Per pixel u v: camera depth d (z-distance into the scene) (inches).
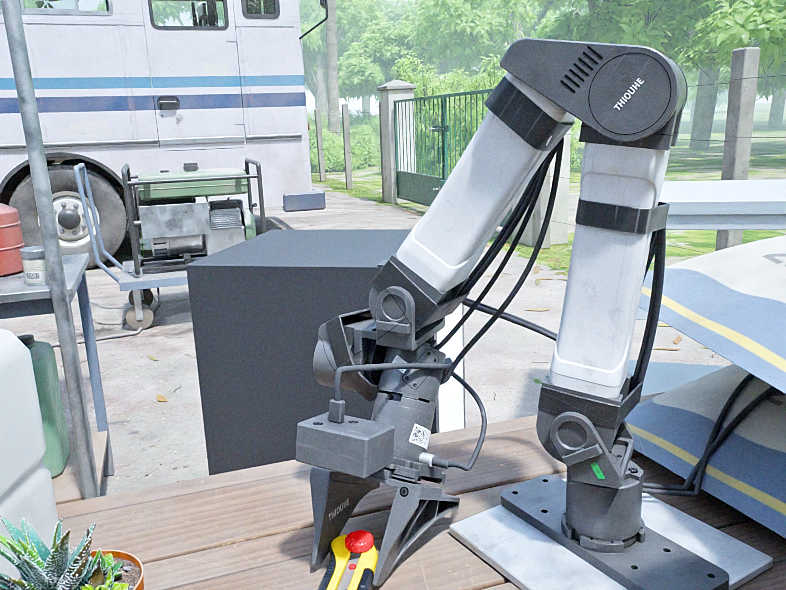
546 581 22.29
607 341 21.60
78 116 215.74
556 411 22.51
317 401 58.64
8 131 210.83
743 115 149.52
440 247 23.18
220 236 164.29
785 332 23.05
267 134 234.61
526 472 29.86
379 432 21.56
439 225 23.11
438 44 848.25
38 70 209.82
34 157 63.48
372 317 27.36
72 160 296.17
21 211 217.58
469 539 24.62
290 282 56.48
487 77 478.92
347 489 25.17
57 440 78.65
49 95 212.10
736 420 27.66
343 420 22.33
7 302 67.20
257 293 57.37
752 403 27.99
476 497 28.04
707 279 28.15
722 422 28.12
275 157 237.10
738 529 25.35
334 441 21.38
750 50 146.45
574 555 23.54
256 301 57.57
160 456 97.03
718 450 27.19
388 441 22.06
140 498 29.05
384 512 27.23
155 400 116.99
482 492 28.40
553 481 27.49
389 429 22.06
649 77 18.65
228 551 25.18
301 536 25.89
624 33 521.87
